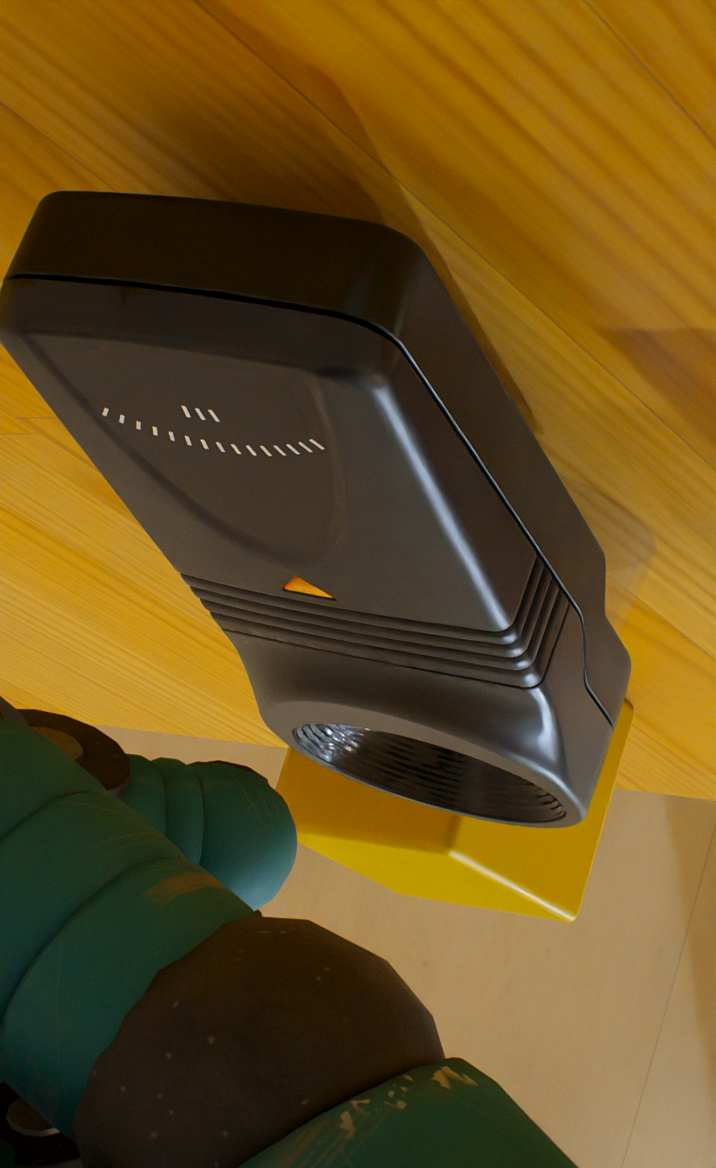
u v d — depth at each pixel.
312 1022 0.121
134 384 0.220
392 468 0.218
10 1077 0.129
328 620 0.257
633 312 0.233
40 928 0.127
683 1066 0.851
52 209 0.220
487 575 0.239
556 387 0.259
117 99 0.221
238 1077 0.120
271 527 0.239
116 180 0.240
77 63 0.216
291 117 0.214
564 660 0.268
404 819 0.348
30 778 0.133
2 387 0.319
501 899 0.365
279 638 0.269
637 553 0.306
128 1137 0.121
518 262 0.230
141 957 0.125
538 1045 0.776
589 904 0.795
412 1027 0.126
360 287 0.205
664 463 0.272
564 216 0.217
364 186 0.224
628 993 0.818
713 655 0.341
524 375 0.259
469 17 0.187
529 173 0.211
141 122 0.225
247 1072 0.120
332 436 0.215
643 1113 0.831
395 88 0.203
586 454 0.277
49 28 0.211
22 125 0.233
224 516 0.241
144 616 0.425
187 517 0.244
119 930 0.126
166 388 0.218
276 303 0.207
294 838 0.189
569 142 0.203
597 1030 0.804
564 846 0.364
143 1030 0.122
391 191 0.223
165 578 0.394
